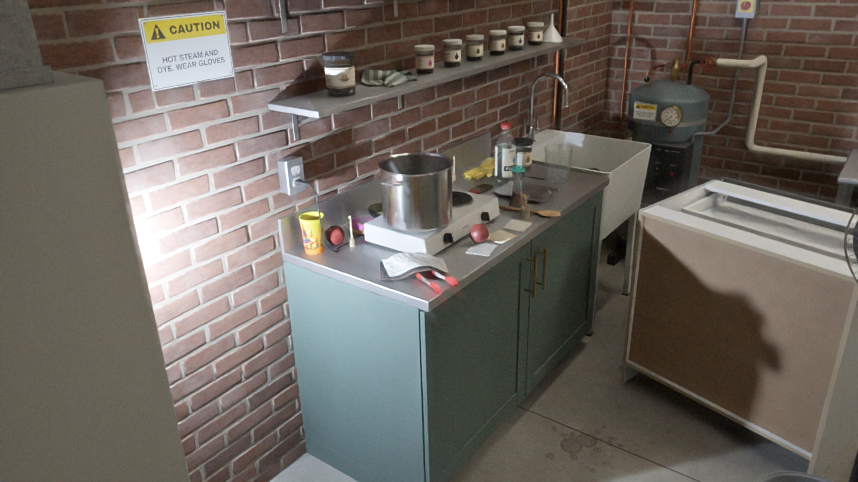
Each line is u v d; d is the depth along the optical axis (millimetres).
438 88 2756
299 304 2276
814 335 2236
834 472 2434
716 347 2542
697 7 3745
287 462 2494
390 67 2480
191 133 1856
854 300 2086
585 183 2808
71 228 1010
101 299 1074
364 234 2295
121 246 1082
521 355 2569
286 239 2221
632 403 2809
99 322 1080
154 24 1701
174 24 1744
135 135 1724
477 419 2392
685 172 3570
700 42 3796
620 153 3442
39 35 1491
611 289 3734
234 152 1987
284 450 2464
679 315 2634
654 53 3965
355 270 2093
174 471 1273
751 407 2495
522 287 2441
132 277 1110
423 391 2049
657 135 3594
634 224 3481
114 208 1058
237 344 2166
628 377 2951
